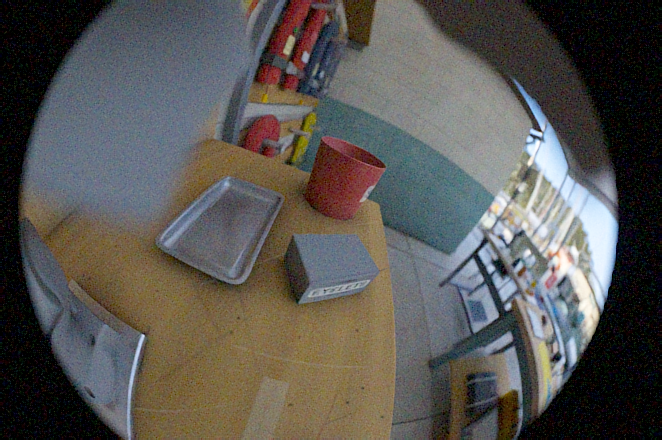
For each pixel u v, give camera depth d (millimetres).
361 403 118
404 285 1518
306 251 206
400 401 644
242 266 212
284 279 224
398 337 1057
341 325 196
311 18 486
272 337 159
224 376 108
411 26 998
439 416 503
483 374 561
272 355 143
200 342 124
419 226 2190
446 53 1060
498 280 2366
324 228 337
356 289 231
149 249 167
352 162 296
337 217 373
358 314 216
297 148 1532
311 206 381
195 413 63
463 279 1942
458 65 1089
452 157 1652
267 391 111
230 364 120
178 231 205
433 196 1944
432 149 1675
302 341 166
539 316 449
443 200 1936
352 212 378
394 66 1317
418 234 2254
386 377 149
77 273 73
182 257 166
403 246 2044
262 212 302
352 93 1566
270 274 222
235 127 547
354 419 101
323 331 183
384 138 1746
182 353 106
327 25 652
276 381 122
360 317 213
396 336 1061
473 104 1267
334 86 1559
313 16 478
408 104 1498
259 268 222
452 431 274
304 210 360
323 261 203
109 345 52
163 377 76
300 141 1500
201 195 255
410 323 1183
